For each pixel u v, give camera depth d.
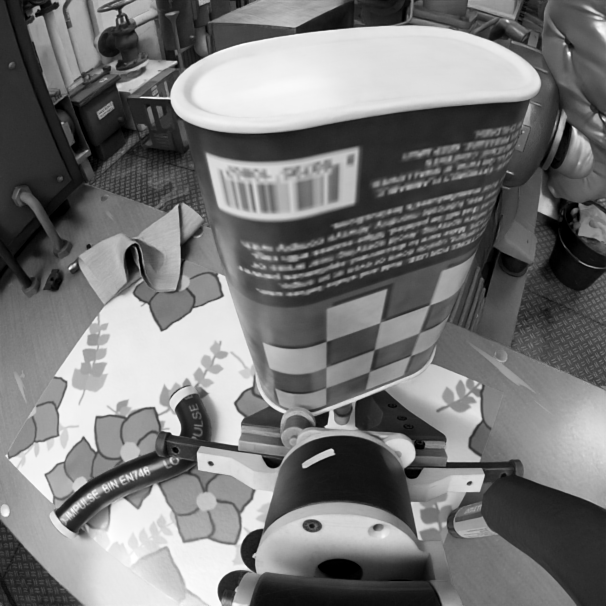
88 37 1.896
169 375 0.339
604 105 0.480
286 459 0.165
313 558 0.118
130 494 0.281
